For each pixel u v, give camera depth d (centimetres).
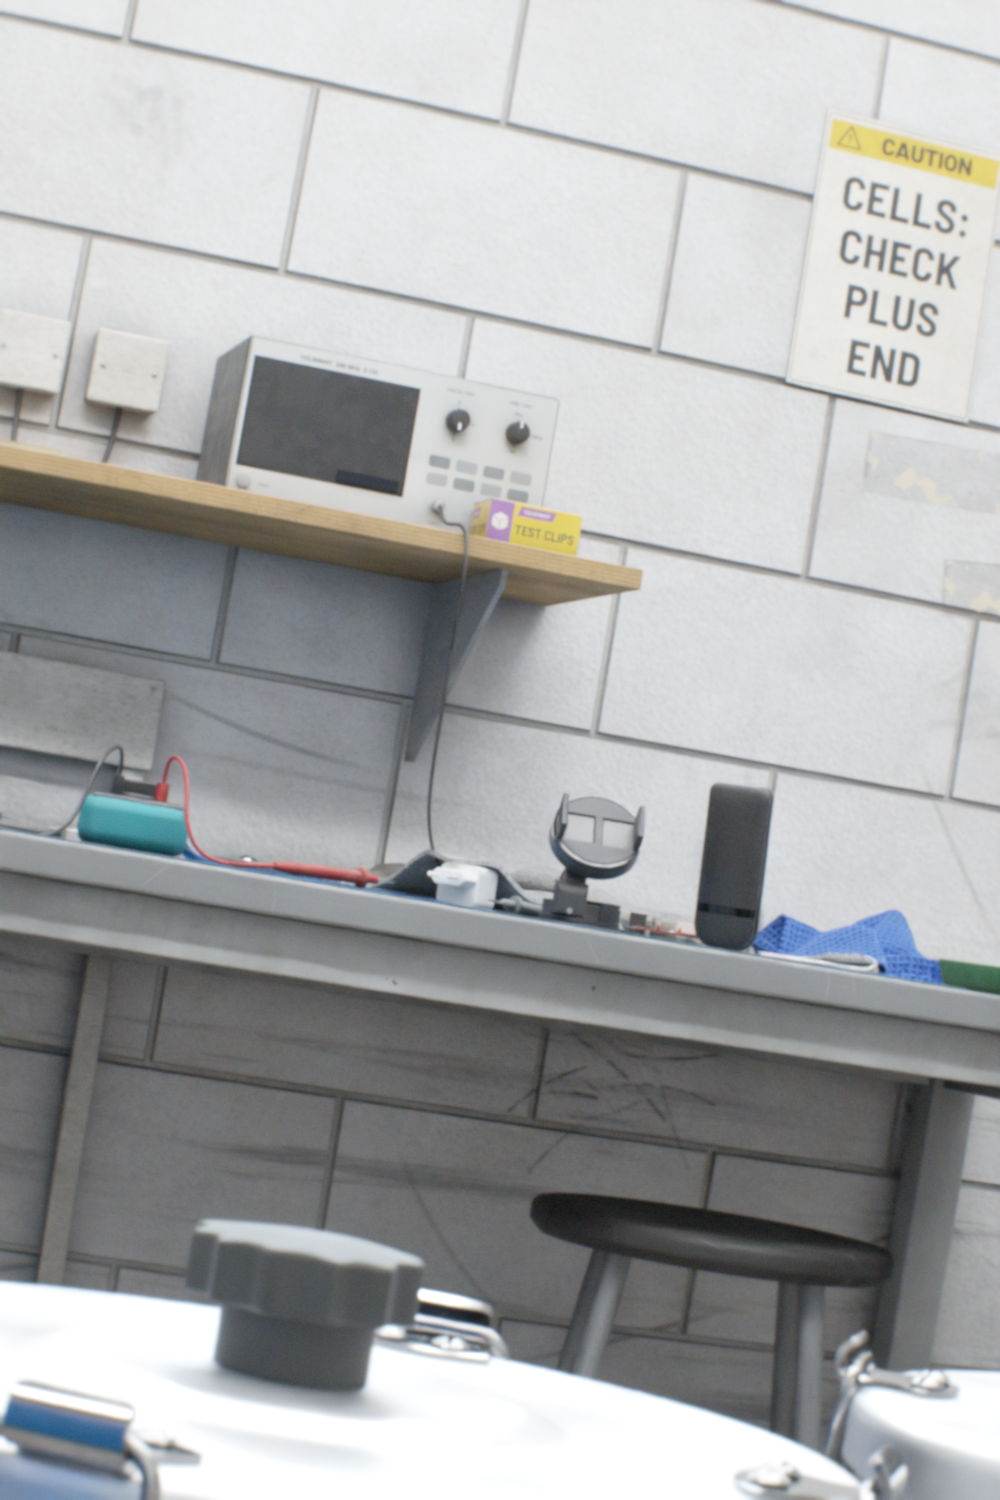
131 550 320.3
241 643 323.3
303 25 325.5
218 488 292.3
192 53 322.7
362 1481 36.5
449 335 329.6
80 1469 34.8
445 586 323.7
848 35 342.2
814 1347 279.7
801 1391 279.2
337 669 326.1
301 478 305.2
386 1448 39.0
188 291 322.1
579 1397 46.5
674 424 336.2
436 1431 39.8
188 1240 321.3
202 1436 37.7
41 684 314.2
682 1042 330.1
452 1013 329.1
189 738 321.8
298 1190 324.5
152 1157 320.3
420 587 328.5
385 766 327.4
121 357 317.0
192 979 321.7
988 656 345.9
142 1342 42.8
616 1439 43.0
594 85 334.1
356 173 327.0
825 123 341.1
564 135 333.3
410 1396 42.1
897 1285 335.9
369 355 327.2
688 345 336.7
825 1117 340.3
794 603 339.8
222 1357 41.8
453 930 254.2
